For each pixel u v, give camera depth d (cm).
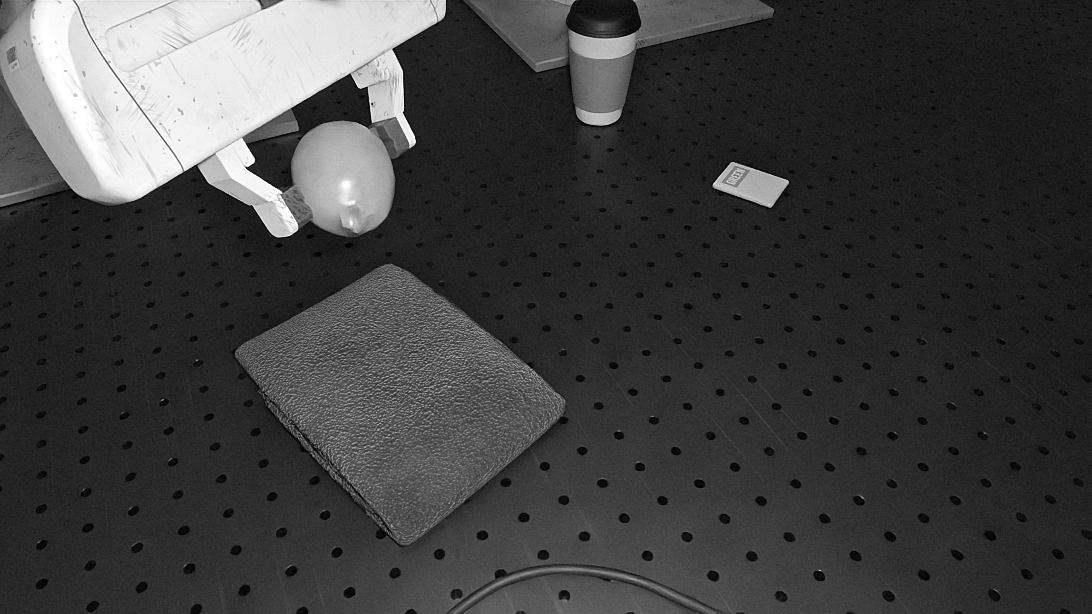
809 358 48.7
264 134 68.1
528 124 70.0
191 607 37.3
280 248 57.3
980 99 72.5
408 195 62.0
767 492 41.6
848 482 42.0
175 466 43.3
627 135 68.2
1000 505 40.7
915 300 52.4
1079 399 45.9
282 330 49.2
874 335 50.0
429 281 54.4
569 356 49.1
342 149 32.3
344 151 32.3
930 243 56.8
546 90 74.3
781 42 81.6
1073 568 38.0
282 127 68.5
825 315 51.5
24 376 48.3
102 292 54.1
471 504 41.3
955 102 72.1
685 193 61.7
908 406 45.7
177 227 59.4
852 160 65.0
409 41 82.7
